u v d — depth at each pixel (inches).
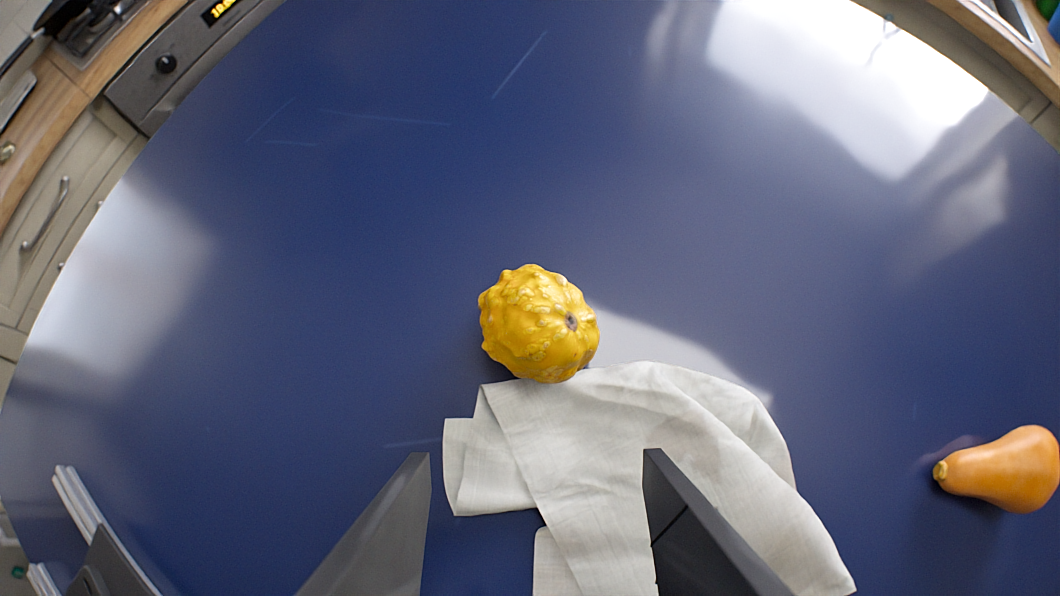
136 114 24.11
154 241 13.09
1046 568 6.50
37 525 9.28
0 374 20.18
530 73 14.24
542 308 8.30
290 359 11.18
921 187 11.87
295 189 13.21
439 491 9.80
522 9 15.68
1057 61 15.48
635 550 8.68
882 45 14.59
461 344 11.05
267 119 14.59
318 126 14.14
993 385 9.27
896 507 8.59
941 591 7.42
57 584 8.48
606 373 9.86
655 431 8.99
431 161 13.13
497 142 13.21
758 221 11.74
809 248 11.34
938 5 18.25
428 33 15.51
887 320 10.40
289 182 13.34
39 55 24.30
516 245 11.91
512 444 9.66
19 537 9.00
